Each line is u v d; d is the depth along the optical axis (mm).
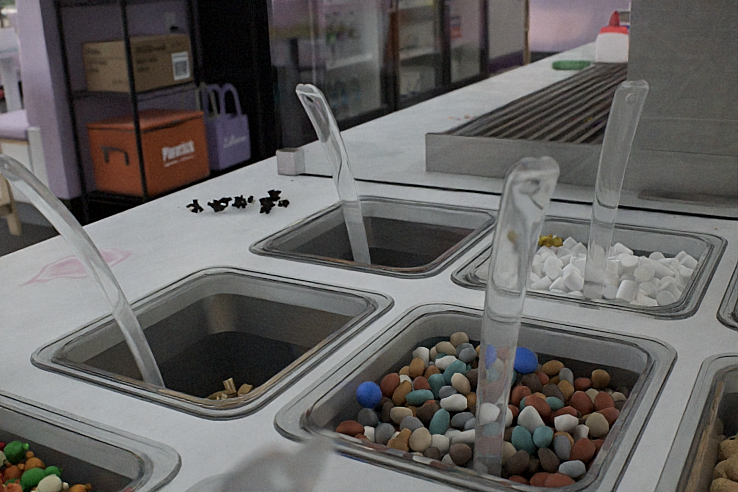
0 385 441
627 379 462
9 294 570
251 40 3884
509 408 418
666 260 607
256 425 393
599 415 403
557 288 559
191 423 397
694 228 643
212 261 617
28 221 3826
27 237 3611
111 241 674
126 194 3535
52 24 3376
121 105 3767
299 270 591
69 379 445
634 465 348
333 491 340
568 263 614
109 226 715
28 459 397
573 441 394
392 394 453
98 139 3502
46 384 440
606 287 541
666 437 367
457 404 421
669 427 374
